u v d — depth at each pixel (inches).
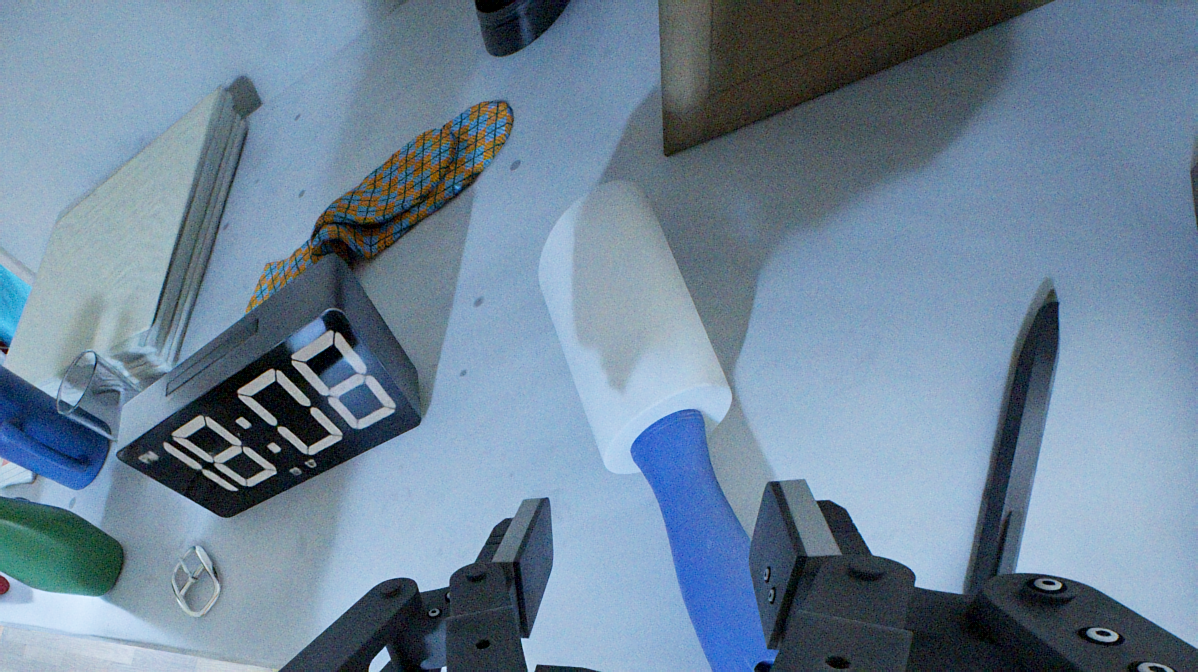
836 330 7.71
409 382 11.08
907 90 7.97
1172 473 5.68
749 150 9.07
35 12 18.72
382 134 15.03
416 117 14.36
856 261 7.79
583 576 8.87
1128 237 6.29
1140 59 6.62
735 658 6.67
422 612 3.96
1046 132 6.95
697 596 6.96
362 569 11.55
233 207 18.90
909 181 7.66
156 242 18.19
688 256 9.21
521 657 2.66
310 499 13.00
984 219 7.08
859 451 7.22
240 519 14.33
